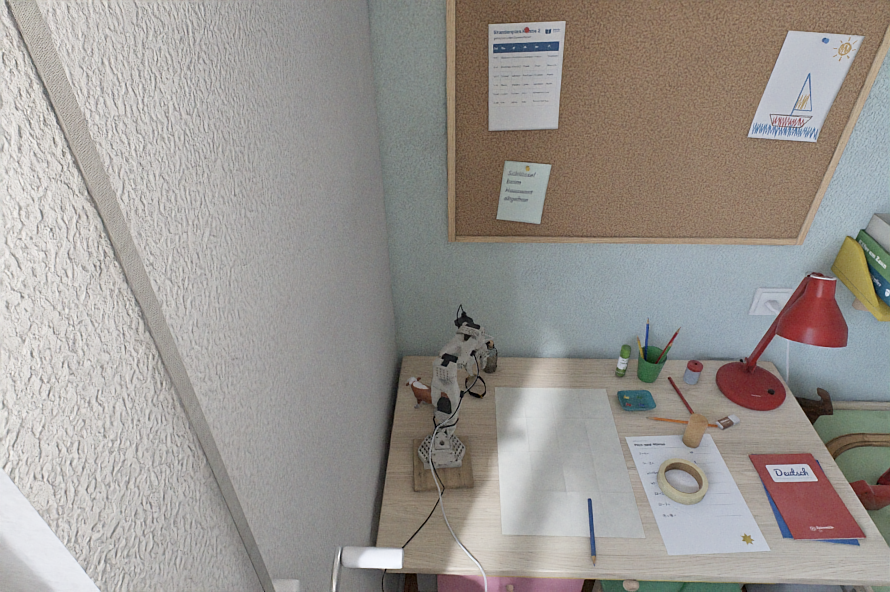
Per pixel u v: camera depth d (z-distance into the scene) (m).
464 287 1.466
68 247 0.270
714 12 1.047
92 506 0.290
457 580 1.276
